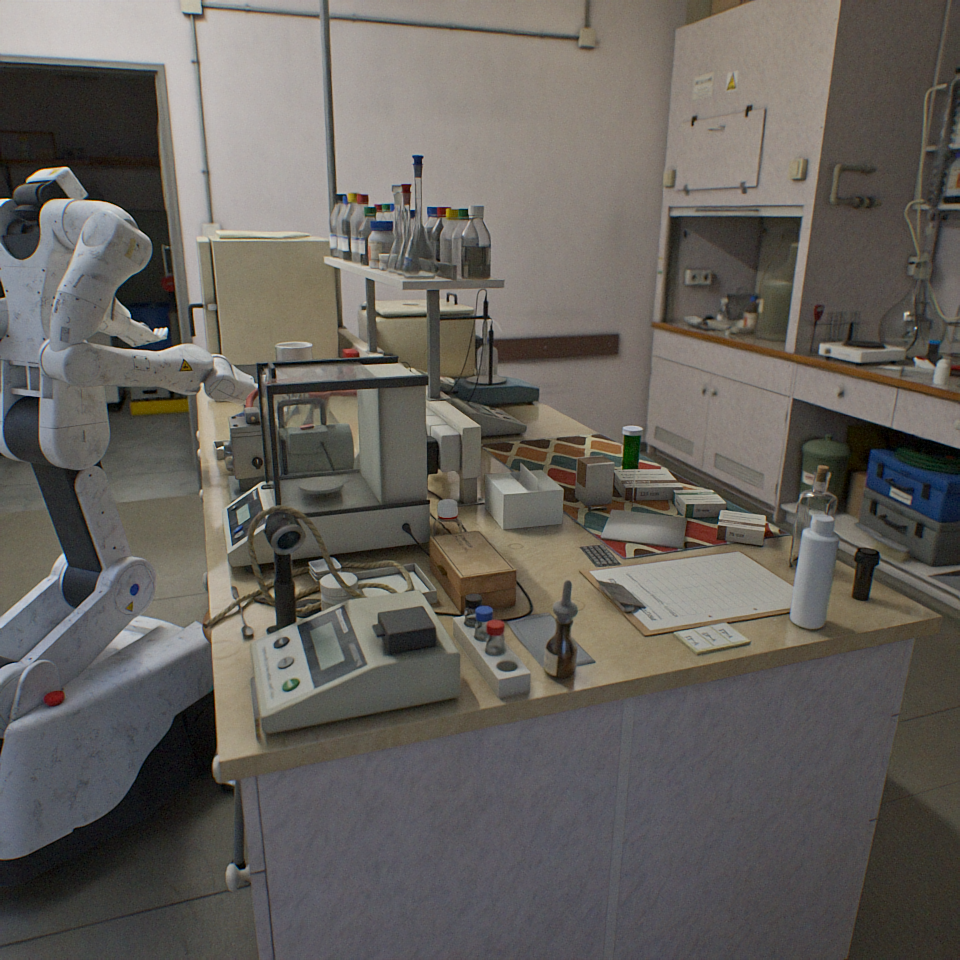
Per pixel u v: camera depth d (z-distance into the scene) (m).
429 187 4.023
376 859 1.011
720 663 1.081
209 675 1.985
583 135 4.206
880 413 3.142
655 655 1.092
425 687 0.962
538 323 4.447
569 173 4.244
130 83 5.600
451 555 1.256
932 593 3.062
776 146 3.529
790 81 3.410
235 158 3.689
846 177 3.368
